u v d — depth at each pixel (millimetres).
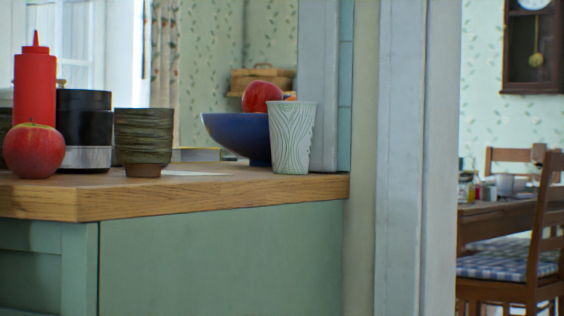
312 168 1655
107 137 1479
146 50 5134
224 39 5964
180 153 2016
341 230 1618
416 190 1563
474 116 5398
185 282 1280
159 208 1231
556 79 5058
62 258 1148
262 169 1773
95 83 5391
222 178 1394
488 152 5177
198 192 1296
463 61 5426
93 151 1455
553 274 4012
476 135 5394
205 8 5798
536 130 5230
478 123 5388
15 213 1156
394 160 1581
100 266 1147
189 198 1281
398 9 1574
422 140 1568
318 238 1558
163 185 1236
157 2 5188
